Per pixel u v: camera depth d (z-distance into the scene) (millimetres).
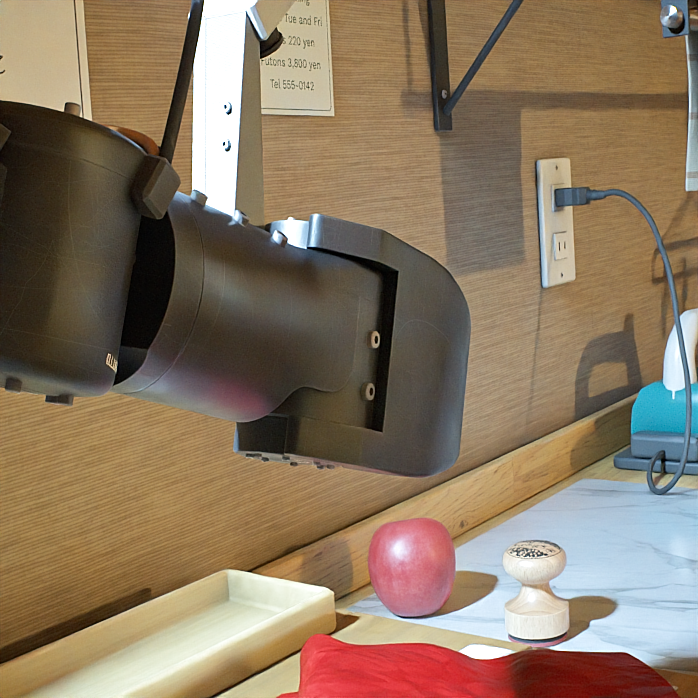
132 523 843
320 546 973
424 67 1117
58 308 351
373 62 1055
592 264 1393
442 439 522
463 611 936
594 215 1396
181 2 871
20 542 768
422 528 919
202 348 406
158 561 864
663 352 1559
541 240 1290
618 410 1400
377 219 1063
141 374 397
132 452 843
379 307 486
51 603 788
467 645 728
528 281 1276
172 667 663
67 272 352
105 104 817
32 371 348
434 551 914
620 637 855
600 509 1171
